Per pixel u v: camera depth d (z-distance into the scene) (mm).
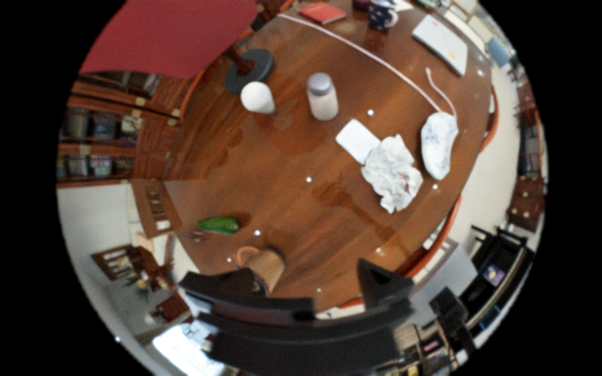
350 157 284
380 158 253
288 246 322
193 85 425
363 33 253
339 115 286
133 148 635
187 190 413
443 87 206
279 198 323
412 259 291
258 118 332
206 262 410
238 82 315
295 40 303
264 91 224
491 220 562
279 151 320
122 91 279
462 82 175
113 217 708
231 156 354
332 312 1113
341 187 290
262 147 330
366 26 247
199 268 429
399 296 58
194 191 401
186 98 434
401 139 255
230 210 360
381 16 175
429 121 216
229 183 357
